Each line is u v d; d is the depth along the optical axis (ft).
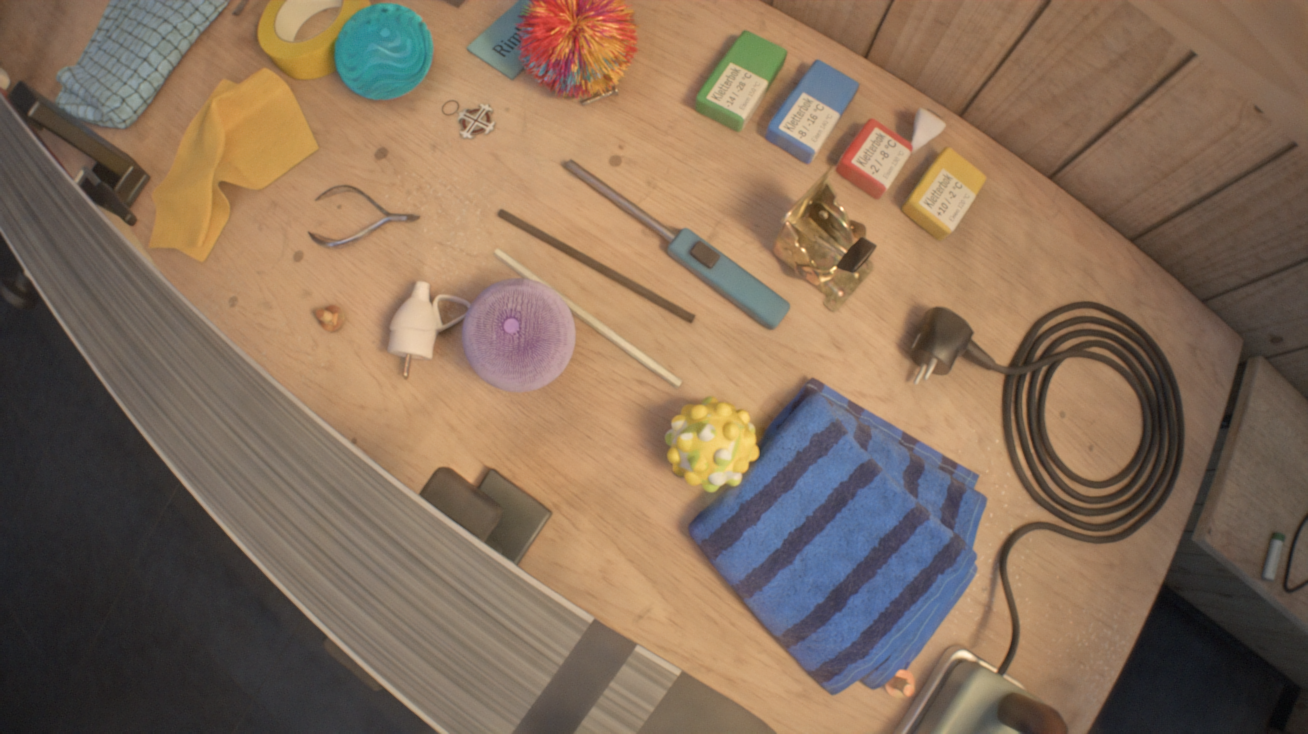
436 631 0.950
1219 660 3.951
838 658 1.367
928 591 1.378
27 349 4.682
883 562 1.398
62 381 4.607
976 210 1.717
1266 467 1.520
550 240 1.676
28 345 4.691
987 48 1.506
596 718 0.921
